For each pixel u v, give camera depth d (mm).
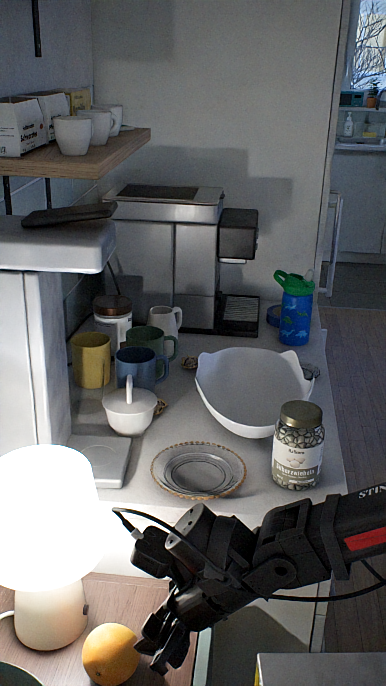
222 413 1243
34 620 893
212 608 714
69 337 1561
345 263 5133
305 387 1232
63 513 804
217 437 1192
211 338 1589
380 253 5044
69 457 911
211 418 1252
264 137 1666
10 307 923
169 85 1639
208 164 1709
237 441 1182
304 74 1594
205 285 1553
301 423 1005
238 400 1302
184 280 1554
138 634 938
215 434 1201
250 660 1129
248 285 1836
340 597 679
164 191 1648
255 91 1623
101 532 877
